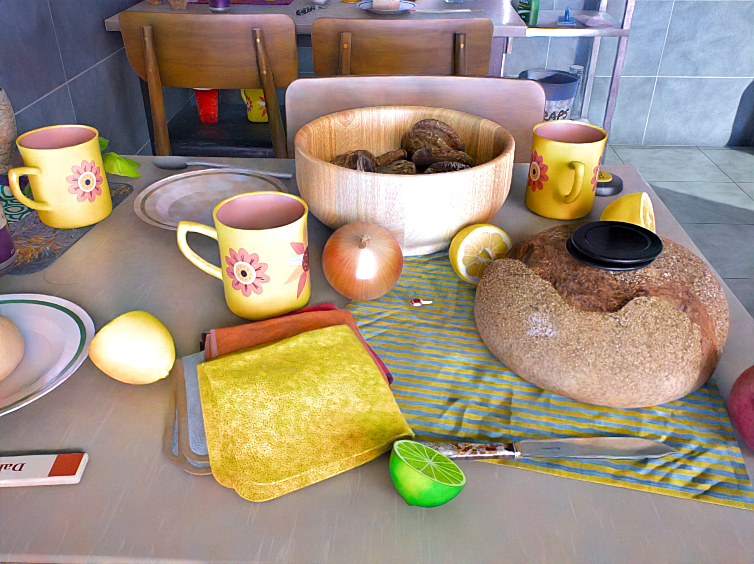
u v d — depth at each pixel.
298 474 0.475
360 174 0.676
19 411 0.541
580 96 3.127
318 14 2.043
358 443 0.496
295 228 0.610
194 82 1.809
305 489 0.474
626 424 0.530
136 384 0.570
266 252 0.606
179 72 1.797
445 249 0.773
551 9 2.940
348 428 0.503
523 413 0.539
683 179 2.876
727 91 3.090
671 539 0.440
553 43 3.012
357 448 0.493
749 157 3.098
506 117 1.206
